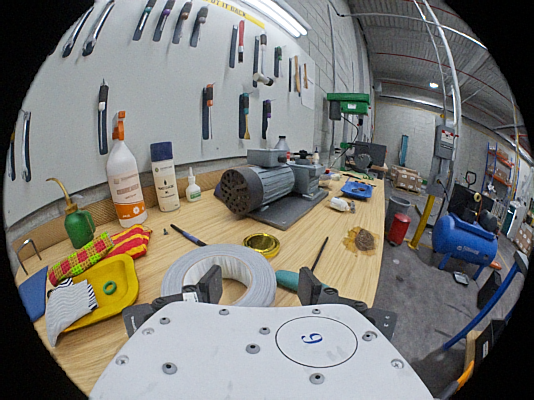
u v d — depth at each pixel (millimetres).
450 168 1374
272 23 519
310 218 395
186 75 365
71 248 169
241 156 705
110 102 221
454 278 830
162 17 176
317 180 533
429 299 768
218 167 619
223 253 197
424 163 5585
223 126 553
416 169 5989
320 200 500
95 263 147
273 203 451
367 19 1795
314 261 248
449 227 971
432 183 1208
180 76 352
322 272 224
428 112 4519
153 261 218
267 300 134
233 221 371
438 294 767
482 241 605
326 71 1150
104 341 63
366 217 402
